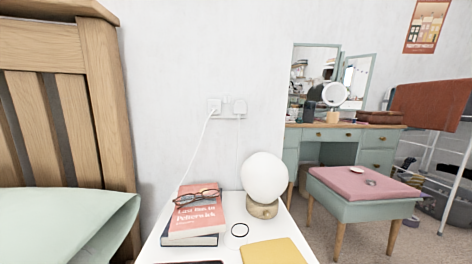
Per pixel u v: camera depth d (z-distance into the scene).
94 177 0.524
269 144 0.605
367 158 1.211
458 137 1.563
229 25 0.509
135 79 0.524
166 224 0.440
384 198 0.829
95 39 0.424
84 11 0.392
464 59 1.544
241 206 0.519
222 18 0.504
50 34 0.423
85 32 0.420
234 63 0.534
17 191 0.369
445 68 1.567
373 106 1.600
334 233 1.122
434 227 1.227
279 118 0.586
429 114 1.191
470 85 1.017
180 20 0.497
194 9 0.494
